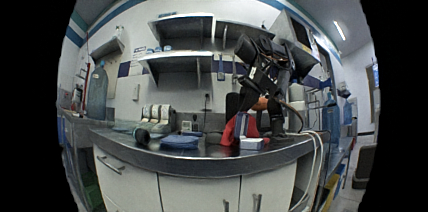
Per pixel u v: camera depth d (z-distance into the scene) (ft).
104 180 0.566
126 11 2.764
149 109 2.150
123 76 2.499
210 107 2.629
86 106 1.916
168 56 1.962
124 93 2.452
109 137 0.638
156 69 2.427
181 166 0.687
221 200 0.775
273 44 1.314
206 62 2.314
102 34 2.448
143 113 2.100
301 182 1.392
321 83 3.159
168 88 2.665
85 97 1.963
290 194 0.847
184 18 2.182
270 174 0.851
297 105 1.446
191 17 2.185
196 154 0.789
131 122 2.403
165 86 2.660
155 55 1.929
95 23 2.361
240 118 1.008
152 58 1.920
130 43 2.648
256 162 0.753
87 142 0.937
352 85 4.520
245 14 3.281
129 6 2.811
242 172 0.732
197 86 2.764
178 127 2.519
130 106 2.449
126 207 0.593
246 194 0.805
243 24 2.419
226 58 2.922
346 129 4.010
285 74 1.406
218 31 2.710
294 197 1.405
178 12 2.984
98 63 2.310
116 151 0.602
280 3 3.792
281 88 1.269
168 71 2.623
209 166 0.712
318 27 4.437
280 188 0.844
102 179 0.557
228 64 2.940
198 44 2.910
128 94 2.474
